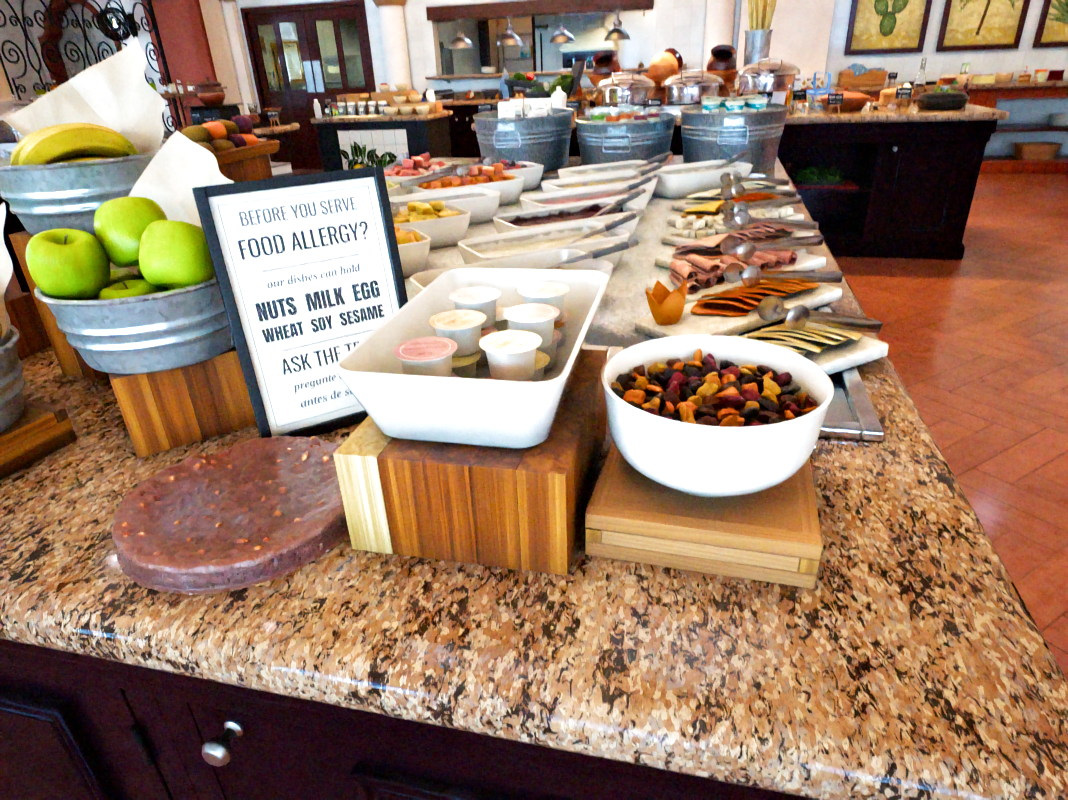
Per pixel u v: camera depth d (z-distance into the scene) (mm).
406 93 6224
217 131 1643
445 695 469
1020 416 2617
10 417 742
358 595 550
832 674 461
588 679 466
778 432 497
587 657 483
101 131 881
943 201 4432
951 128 4219
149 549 571
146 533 593
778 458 513
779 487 585
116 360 713
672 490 588
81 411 877
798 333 898
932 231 4513
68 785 848
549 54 11741
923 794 399
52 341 962
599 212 1614
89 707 746
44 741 809
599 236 1461
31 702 753
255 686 513
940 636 487
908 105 4742
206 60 8936
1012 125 7536
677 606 524
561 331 714
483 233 1753
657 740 435
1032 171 7339
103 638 536
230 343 774
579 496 597
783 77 4445
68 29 9648
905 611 510
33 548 622
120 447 787
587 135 2487
